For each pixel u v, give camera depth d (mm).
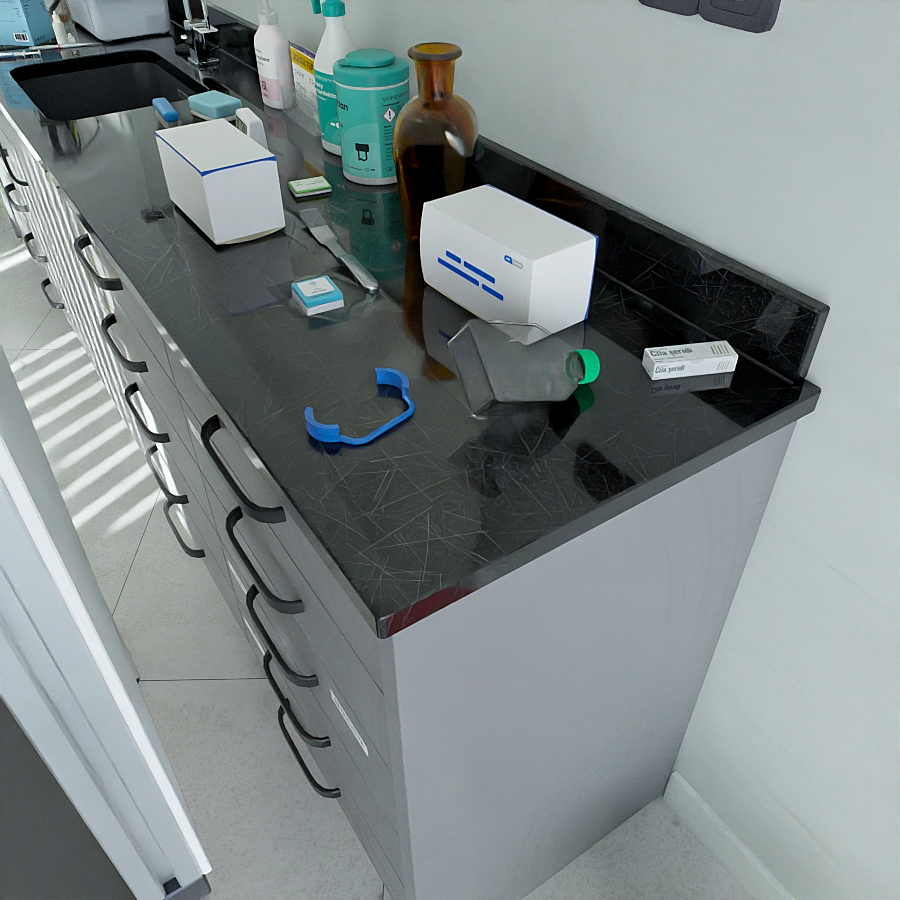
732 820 1229
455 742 798
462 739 803
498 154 1073
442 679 712
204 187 985
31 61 1747
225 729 1472
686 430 744
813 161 718
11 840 545
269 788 1385
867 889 1021
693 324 883
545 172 1010
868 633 864
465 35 1075
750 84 743
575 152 977
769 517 926
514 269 811
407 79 1139
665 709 1121
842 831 1020
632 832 1323
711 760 1217
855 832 1000
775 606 972
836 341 765
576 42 909
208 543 1459
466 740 810
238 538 1131
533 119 1021
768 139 748
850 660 901
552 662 823
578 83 930
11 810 561
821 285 757
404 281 969
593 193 958
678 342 860
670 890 1254
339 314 910
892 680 860
